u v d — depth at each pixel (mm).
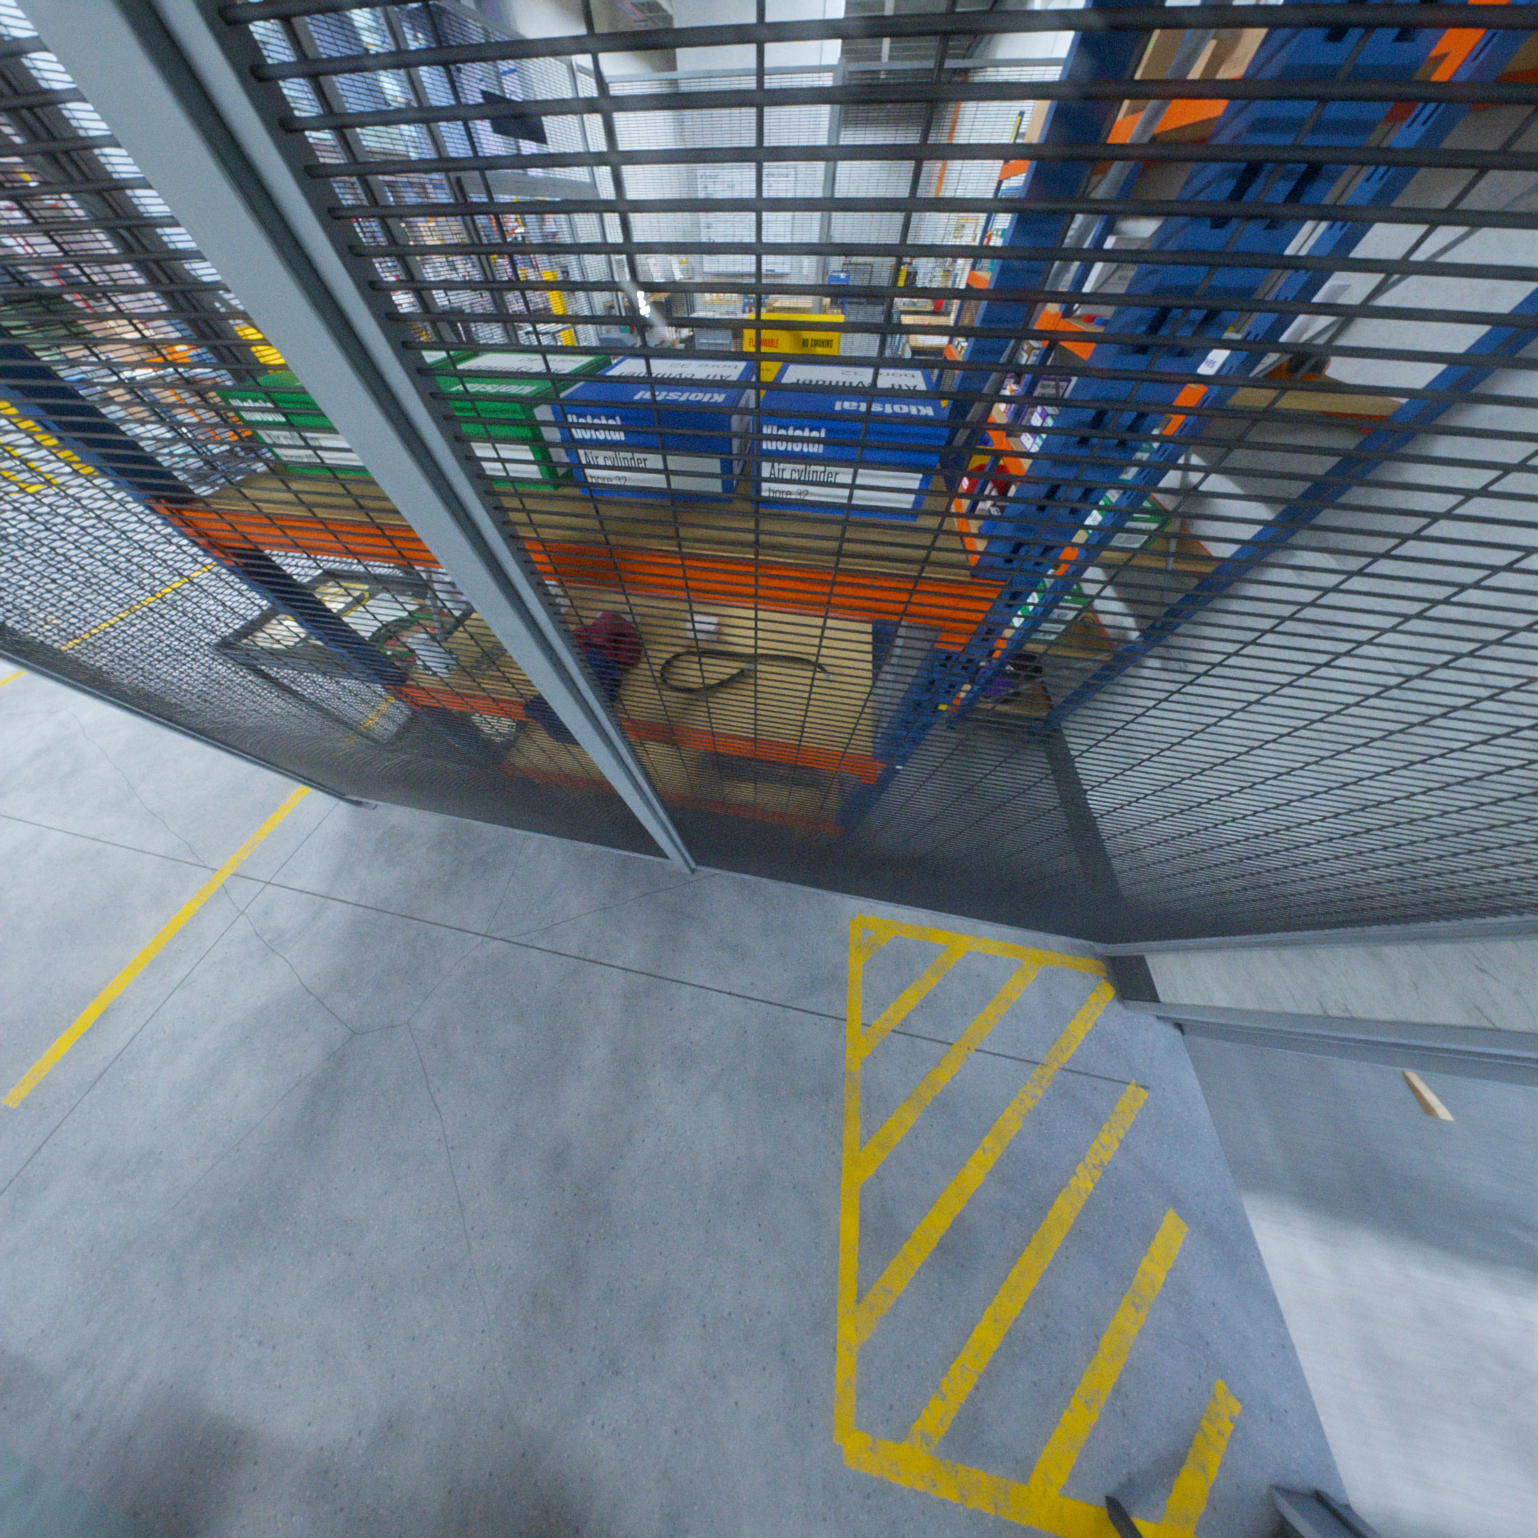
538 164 168
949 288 177
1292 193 195
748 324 199
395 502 323
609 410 433
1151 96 131
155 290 231
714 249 179
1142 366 242
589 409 435
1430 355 165
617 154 162
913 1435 820
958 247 167
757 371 217
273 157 173
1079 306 1449
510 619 406
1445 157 129
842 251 173
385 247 199
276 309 212
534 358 585
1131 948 1238
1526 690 284
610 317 207
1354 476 871
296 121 168
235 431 307
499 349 227
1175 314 222
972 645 349
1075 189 411
